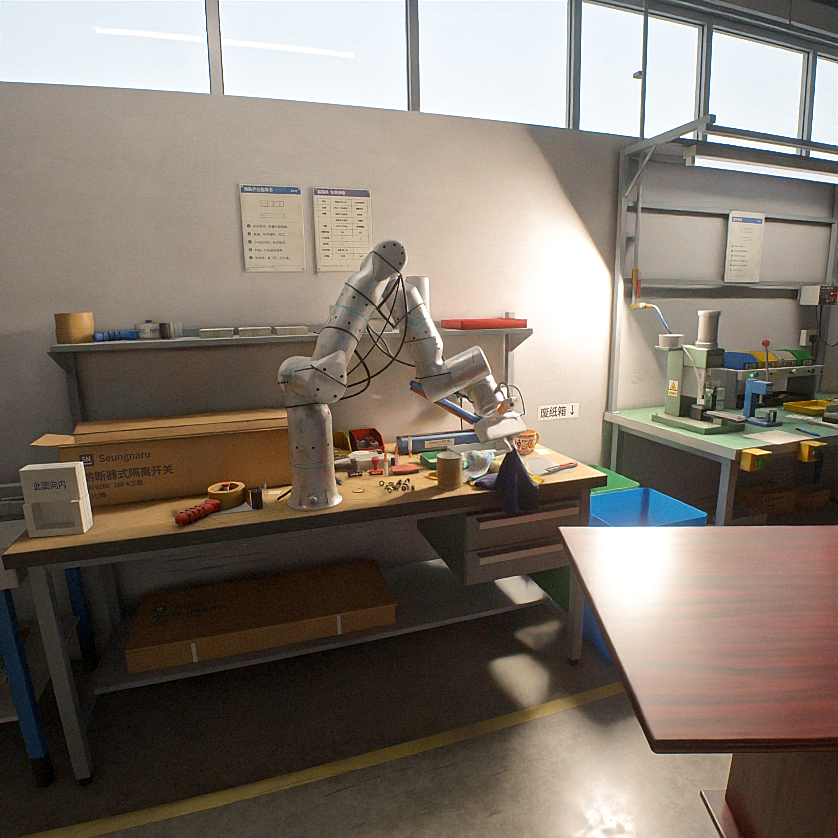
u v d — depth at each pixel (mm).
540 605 2342
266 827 1326
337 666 1960
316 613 1798
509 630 2164
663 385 2637
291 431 1476
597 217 2335
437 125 2035
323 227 1973
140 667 1628
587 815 1344
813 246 2793
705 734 559
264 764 1523
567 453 2528
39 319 1737
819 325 2786
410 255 2102
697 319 2627
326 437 1491
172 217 1808
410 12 2025
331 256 2003
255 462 1661
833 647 692
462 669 1933
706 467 2843
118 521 1428
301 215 1939
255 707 1752
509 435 1650
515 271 2260
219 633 1687
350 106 1921
